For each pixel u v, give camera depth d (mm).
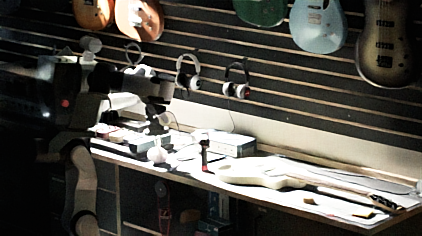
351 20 5502
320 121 5755
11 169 6951
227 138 6002
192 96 6337
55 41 7052
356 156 5668
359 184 5466
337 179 5553
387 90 5440
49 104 5443
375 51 5292
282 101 5899
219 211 5951
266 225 5343
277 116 5943
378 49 5279
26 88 6852
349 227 4982
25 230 6966
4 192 7049
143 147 5939
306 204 5204
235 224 5899
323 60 5666
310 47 5545
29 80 7053
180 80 6245
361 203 5207
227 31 6063
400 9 5155
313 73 5725
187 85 6347
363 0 5283
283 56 5835
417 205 5183
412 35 5168
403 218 5094
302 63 5760
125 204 6094
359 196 5301
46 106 5344
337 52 5597
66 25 6951
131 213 6138
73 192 5463
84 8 6617
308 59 5729
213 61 6176
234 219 5889
